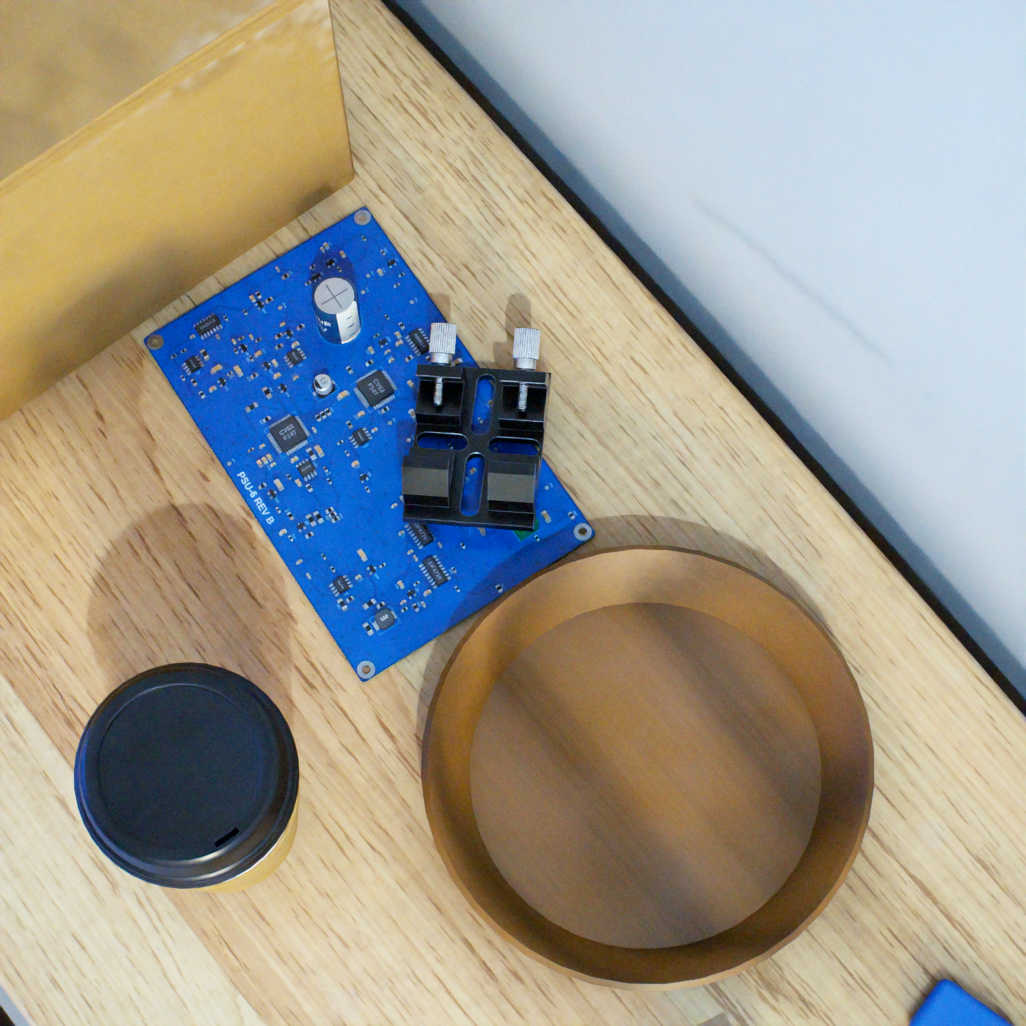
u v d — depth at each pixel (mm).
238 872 580
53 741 689
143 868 575
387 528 711
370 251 743
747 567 708
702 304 752
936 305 588
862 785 662
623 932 664
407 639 699
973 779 685
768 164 623
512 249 745
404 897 673
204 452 721
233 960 666
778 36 560
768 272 679
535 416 706
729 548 710
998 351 572
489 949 668
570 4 669
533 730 685
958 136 512
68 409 726
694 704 687
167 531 712
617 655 693
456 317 737
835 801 670
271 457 717
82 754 580
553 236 747
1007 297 547
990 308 560
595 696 688
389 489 715
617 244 787
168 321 736
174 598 704
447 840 657
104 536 711
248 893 673
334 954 667
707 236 704
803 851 672
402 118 762
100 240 665
